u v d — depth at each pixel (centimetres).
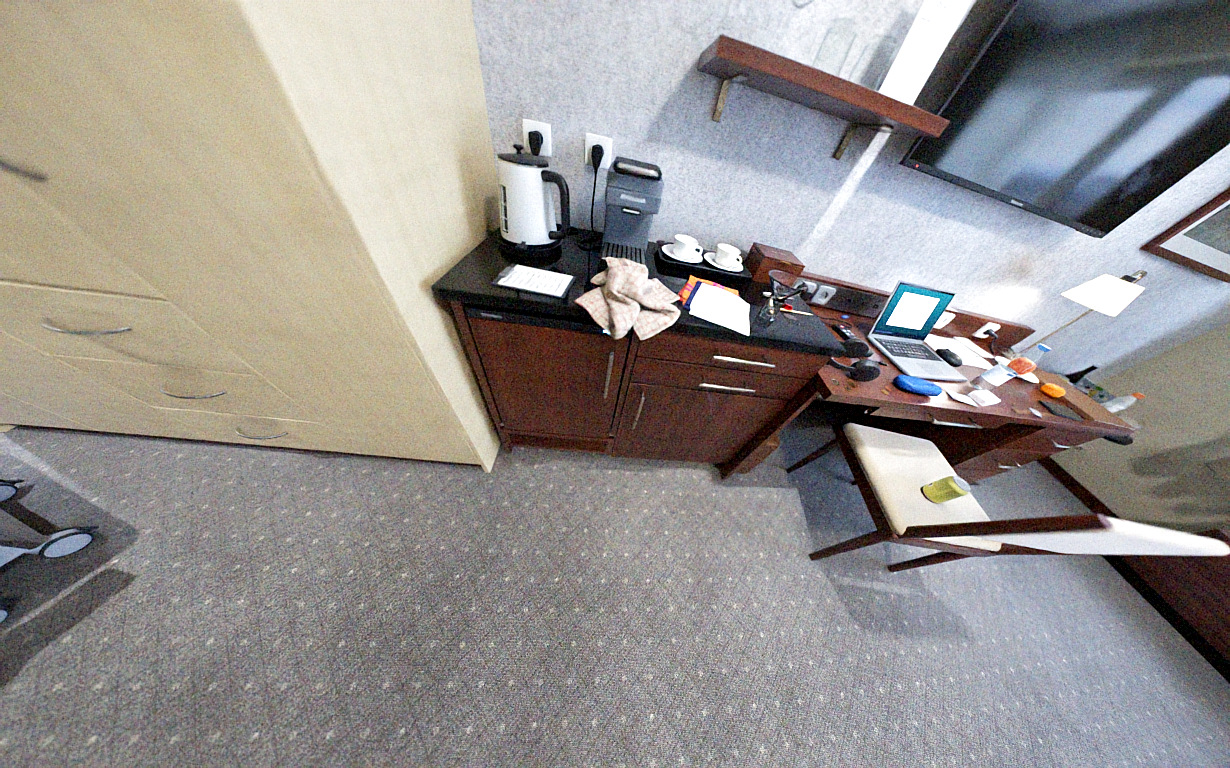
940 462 100.8
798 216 91.9
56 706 53.4
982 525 61.5
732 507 119.9
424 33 45.7
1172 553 52.3
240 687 60.8
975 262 103.7
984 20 58.2
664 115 72.2
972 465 121.2
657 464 128.2
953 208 89.1
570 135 75.2
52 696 54.1
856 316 116.8
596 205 89.2
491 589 84.4
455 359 73.6
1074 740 81.9
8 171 32.2
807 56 63.5
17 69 25.8
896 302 95.2
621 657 79.0
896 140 75.6
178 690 58.4
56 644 58.7
